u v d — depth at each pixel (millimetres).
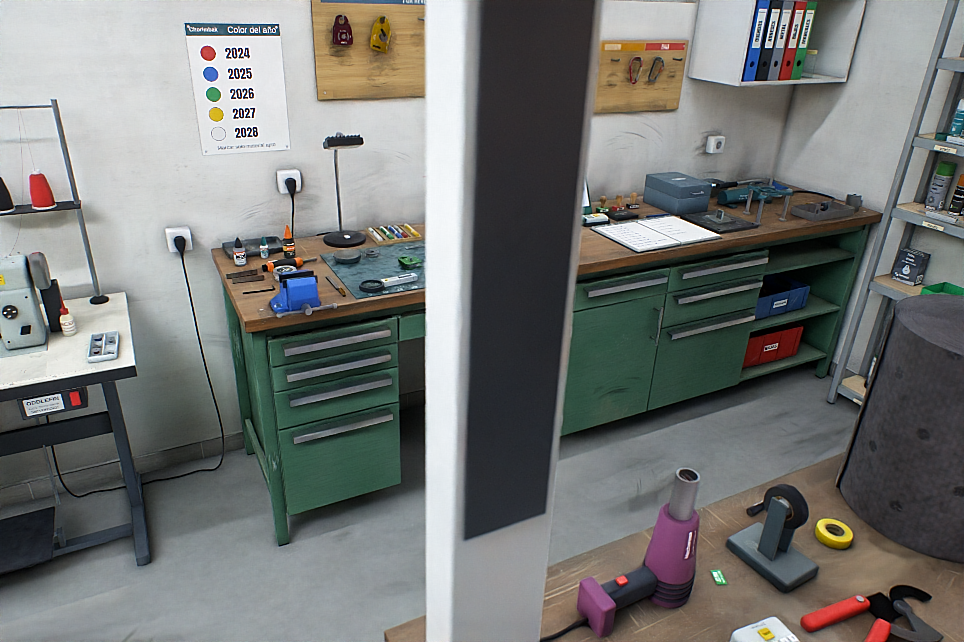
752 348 3315
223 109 2340
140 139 2264
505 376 465
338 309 2100
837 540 1266
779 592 1176
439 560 545
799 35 2993
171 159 2331
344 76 2468
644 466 2893
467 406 462
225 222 2498
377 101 2575
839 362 3301
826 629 1110
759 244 2952
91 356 2000
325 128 2527
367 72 2499
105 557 2341
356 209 2710
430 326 472
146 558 2295
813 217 3046
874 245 3042
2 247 2208
